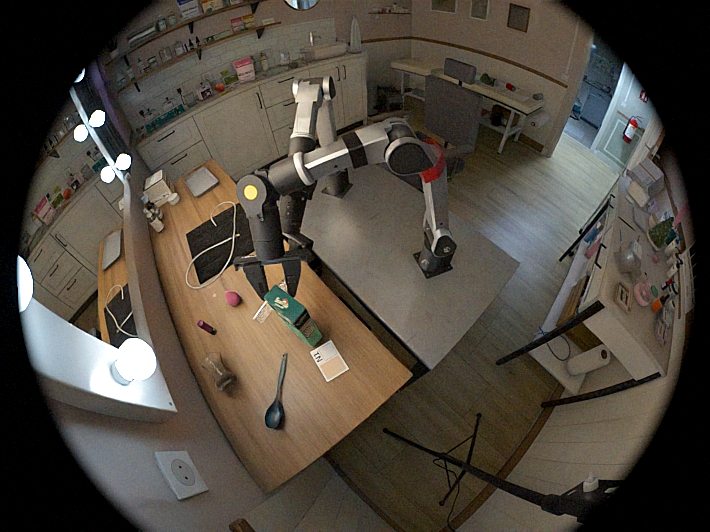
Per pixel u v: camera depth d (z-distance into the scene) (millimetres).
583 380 881
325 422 489
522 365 1207
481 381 1190
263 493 400
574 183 2091
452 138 1392
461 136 1311
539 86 1858
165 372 438
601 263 660
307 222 805
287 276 471
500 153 2325
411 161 348
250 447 456
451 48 2309
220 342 598
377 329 1398
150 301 574
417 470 976
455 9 1807
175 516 169
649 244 605
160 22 856
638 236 630
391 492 923
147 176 1331
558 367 911
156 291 652
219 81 1681
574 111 3429
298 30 1749
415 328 594
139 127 1430
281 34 1688
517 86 2069
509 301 1429
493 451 978
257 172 371
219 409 503
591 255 1185
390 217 796
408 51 2727
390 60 2691
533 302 1409
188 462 284
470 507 797
